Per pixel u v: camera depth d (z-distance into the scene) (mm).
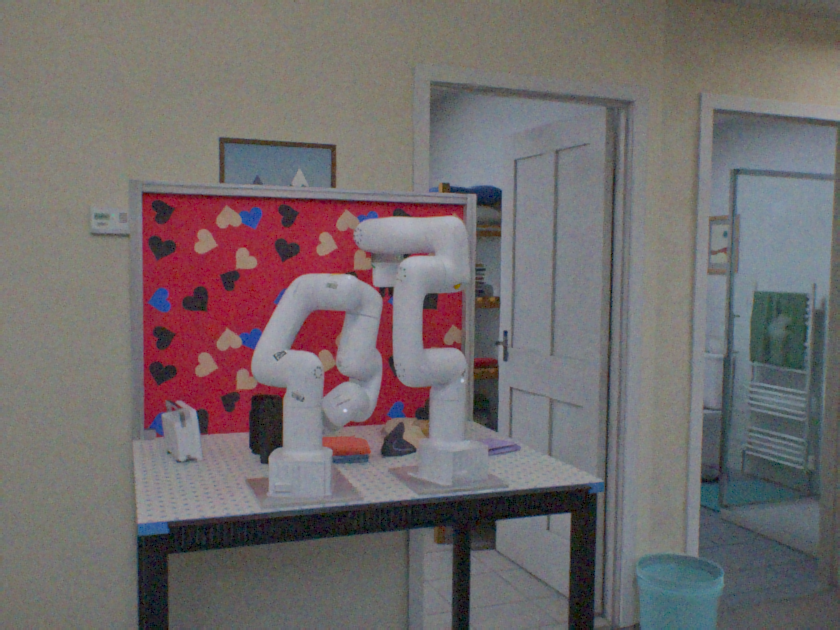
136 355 2178
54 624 2452
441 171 5098
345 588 2773
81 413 2442
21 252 2357
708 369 5660
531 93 2920
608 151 3156
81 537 2464
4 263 2343
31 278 2371
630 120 3073
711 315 5894
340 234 2367
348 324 1825
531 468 1939
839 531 3571
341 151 2673
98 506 2475
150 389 2218
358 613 2796
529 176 3692
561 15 2928
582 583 1842
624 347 3125
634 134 3058
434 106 5191
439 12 2763
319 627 2749
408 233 1837
